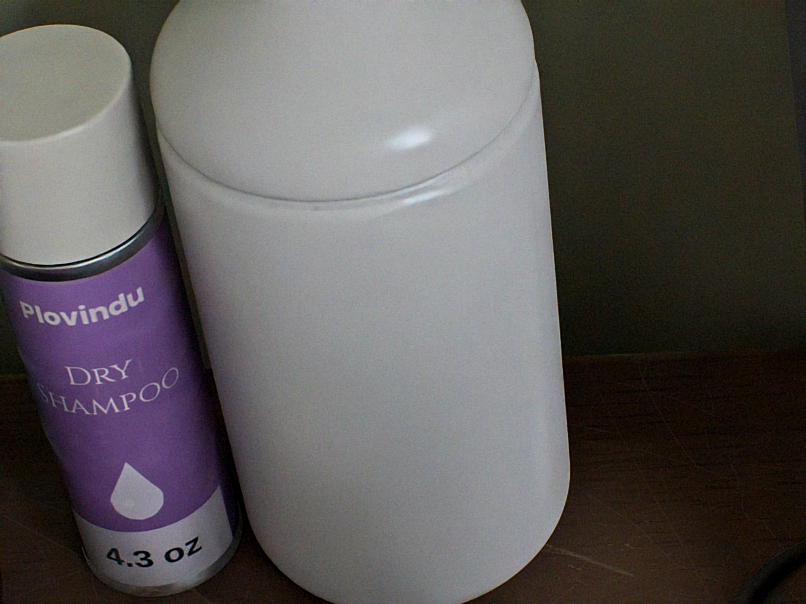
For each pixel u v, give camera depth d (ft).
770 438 2.090
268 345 1.731
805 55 1.522
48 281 1.747
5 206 1.696
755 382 2.145
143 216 1.751
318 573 1.929
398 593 1.917
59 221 1.700
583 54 2.020
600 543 2.018
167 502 1.944
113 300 1.770
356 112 1.578
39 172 1.664
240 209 1.631
